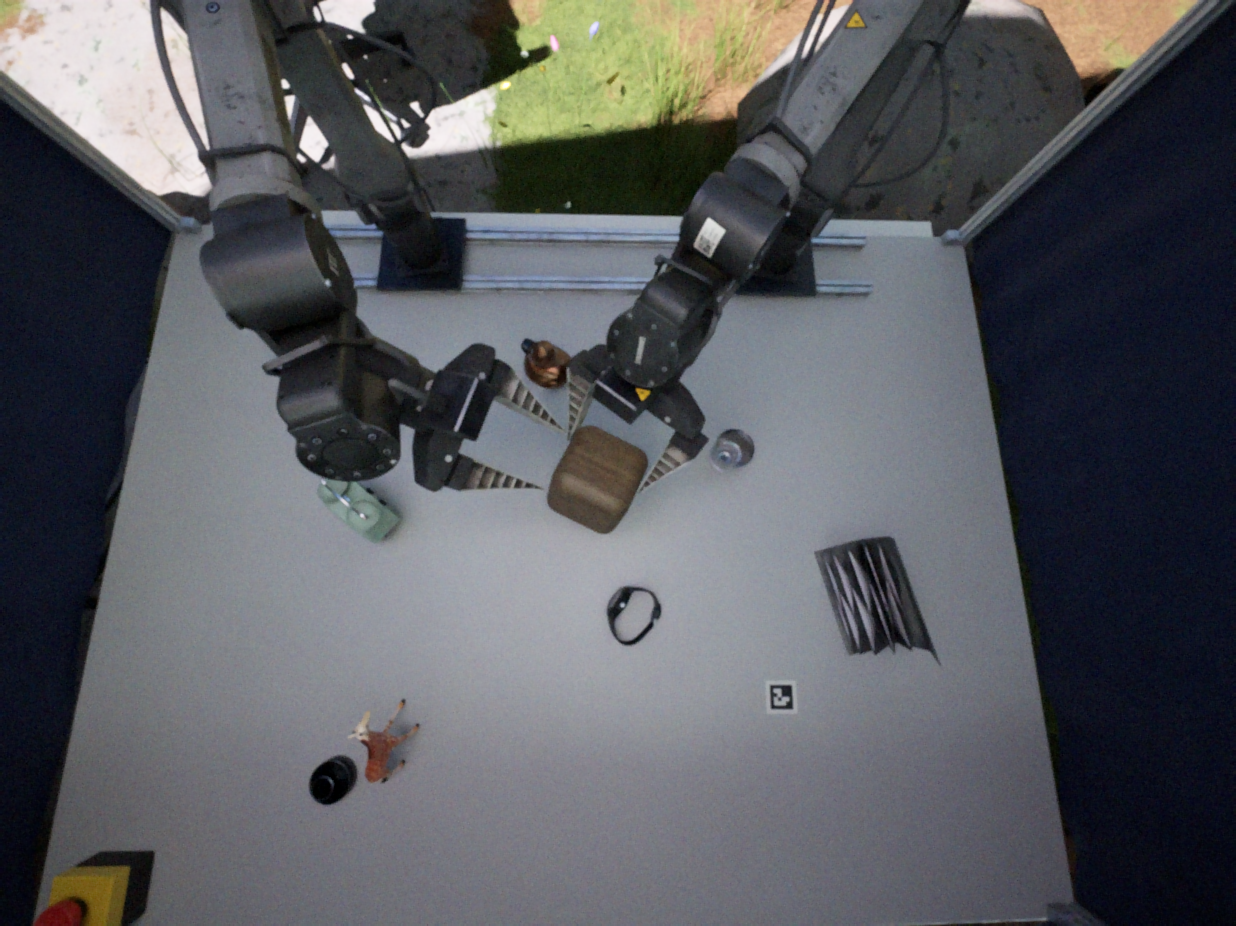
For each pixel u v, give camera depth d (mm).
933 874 619
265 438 708
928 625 683
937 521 715
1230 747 469
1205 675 492
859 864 618
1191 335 506
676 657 664
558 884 603
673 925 598
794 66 322
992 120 1274
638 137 1766
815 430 738
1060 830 634
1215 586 486
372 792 618
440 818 614
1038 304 682
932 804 636
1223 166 473
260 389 723
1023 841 630
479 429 345
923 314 785
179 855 596
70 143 603
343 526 685
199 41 291
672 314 321
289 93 1758
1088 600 612
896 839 626
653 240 777
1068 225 643
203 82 286
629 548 692
